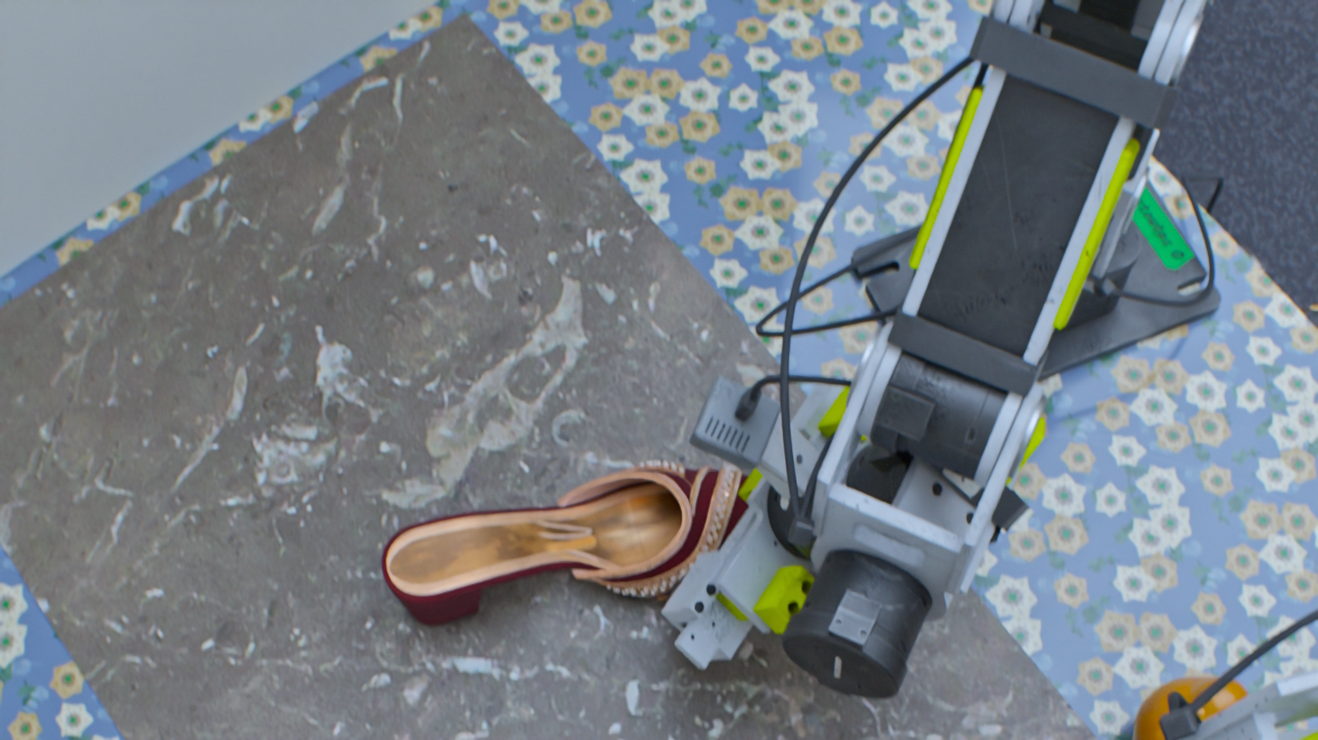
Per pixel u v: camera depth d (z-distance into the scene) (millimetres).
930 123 1152
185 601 1054
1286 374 1099
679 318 1106
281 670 1042
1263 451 1083
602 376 1095
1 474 1080
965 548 791
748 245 1124
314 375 1097
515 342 1102
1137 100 695
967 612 1050
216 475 1078
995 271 753
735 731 1030
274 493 1074
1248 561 1062
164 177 1144
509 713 1034
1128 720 1034
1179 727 609
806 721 1032
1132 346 1104
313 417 1088
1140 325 1097
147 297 1115
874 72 1164
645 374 1095
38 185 1075
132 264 1122
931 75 1163
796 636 846
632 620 1049
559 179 1136
